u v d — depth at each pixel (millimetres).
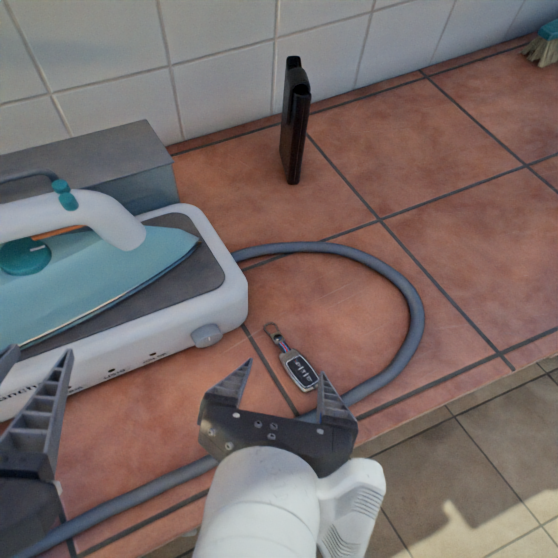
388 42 781
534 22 902
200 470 501
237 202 702
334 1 674
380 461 1358
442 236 681
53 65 582
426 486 1331
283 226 682
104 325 482
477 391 1470
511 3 834
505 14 850
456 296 632
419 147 768
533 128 794
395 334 601
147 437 529
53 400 335
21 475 289
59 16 541
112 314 489
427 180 734
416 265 655
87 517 476
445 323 611
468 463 1365
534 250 672
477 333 605
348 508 329
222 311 519
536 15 888
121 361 517
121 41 592
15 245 430
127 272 471
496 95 832
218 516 293
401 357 569
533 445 1397
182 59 645
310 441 388
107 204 406
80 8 543
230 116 764
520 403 1457
